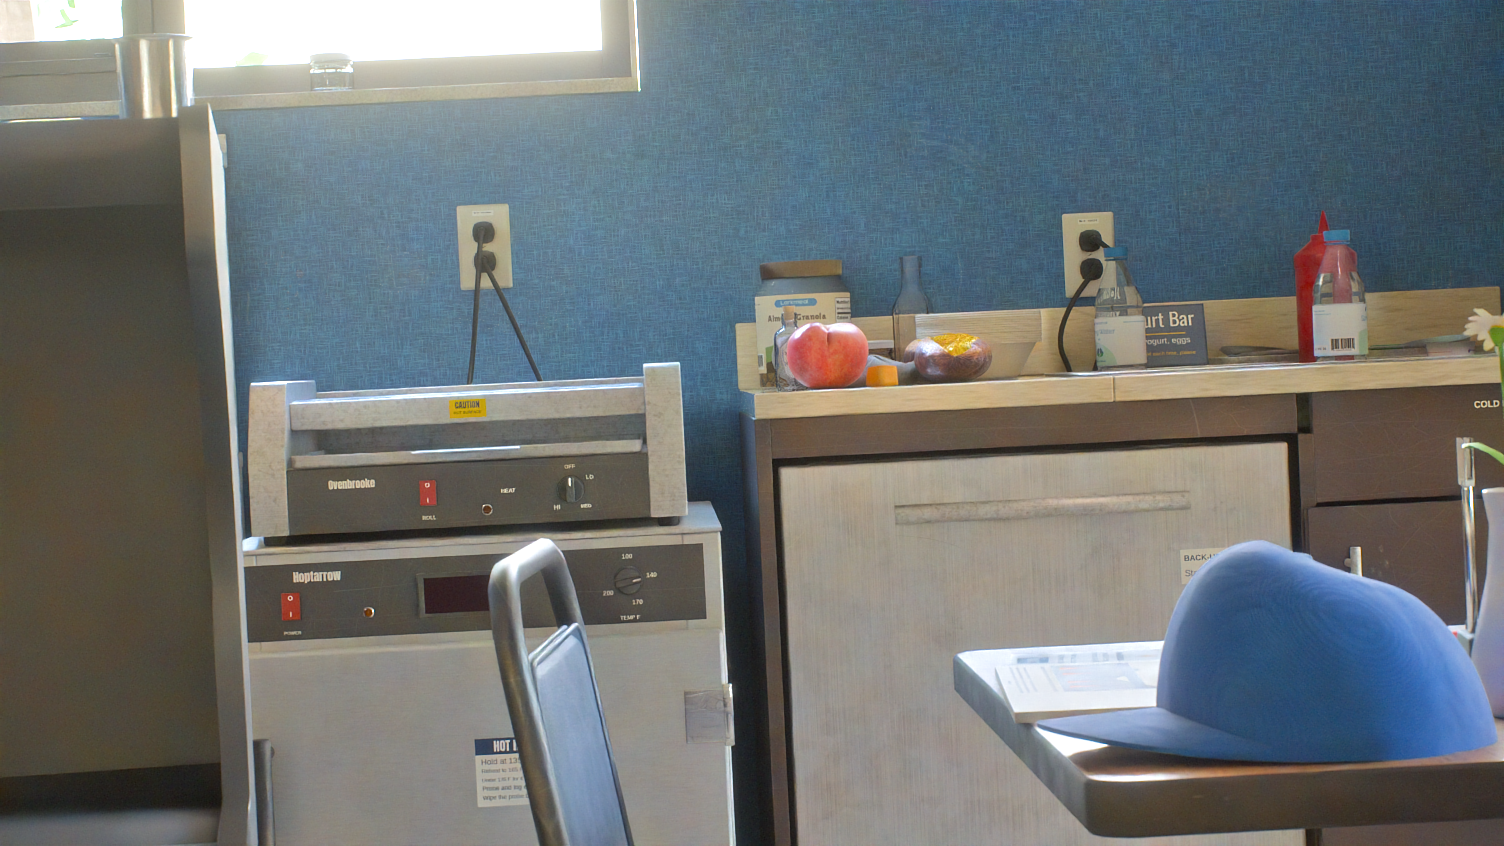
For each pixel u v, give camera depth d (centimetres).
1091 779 162.7
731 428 408.9
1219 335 409.0
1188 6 409.9
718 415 408.8
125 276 197.6
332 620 334.6
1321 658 164.8
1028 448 364.4
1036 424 349.7
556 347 407.9
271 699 330.5
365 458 337.6
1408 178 411.3
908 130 408.9
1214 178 410.4
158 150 162.8
